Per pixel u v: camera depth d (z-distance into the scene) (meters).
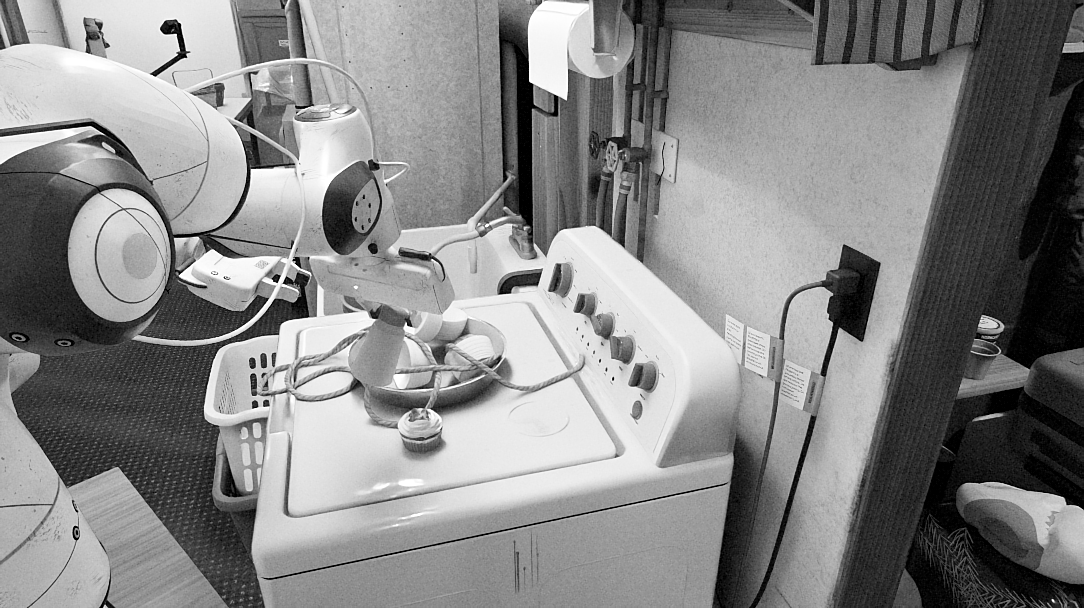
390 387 1.104
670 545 1.077
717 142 1.213
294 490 0.966
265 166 0.710
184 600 0.963
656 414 1.031
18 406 2.789
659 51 1.386
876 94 0.840
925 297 0.824
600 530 1.020
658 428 1.021
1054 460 1.476
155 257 0.358
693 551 1.099
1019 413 1.575
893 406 0.889
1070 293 1.972
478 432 1.084
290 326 1.425
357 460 1.022
